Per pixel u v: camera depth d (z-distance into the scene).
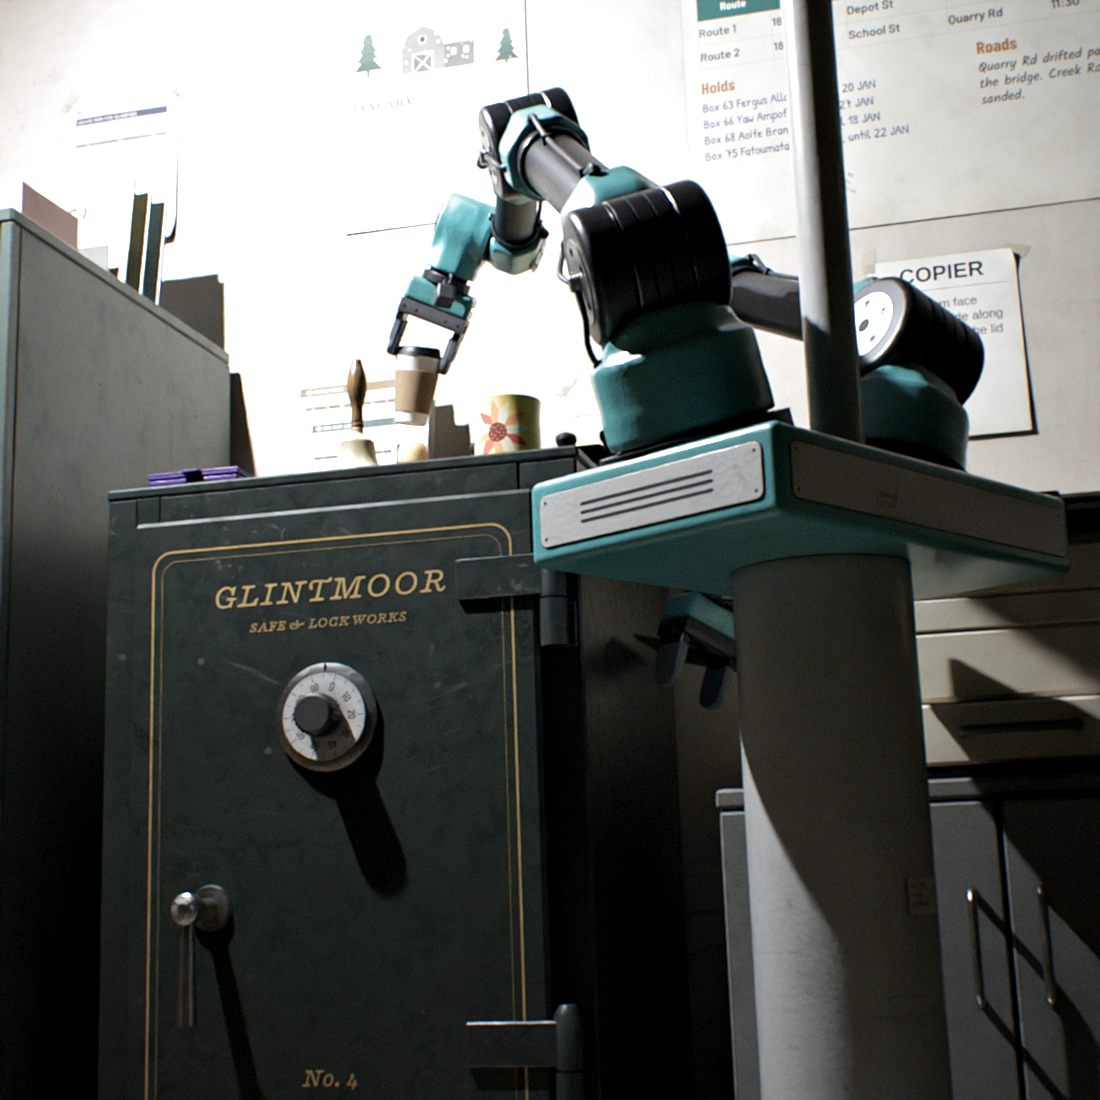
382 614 1.959
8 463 2.096
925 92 2.585
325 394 2.661
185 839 1.968
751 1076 1.801
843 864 1.478
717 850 2.450
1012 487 1.633
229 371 2.763
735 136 2.651
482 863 1.873
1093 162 2.500
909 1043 1.454
